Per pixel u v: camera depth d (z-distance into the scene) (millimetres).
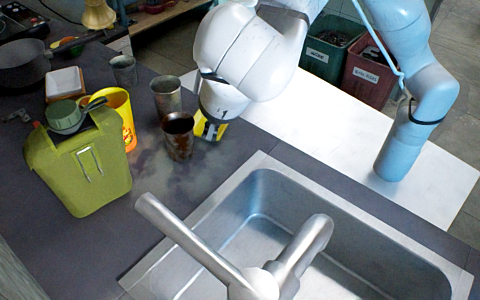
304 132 1012
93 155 525
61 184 518
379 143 990
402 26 546
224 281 175
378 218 627
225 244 759
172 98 736
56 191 533
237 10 299
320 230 245
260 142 757
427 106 690
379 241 617
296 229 768
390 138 821
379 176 900
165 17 2365
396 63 1897
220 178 684
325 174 698
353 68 1844
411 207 835
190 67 2459
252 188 737
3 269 320
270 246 760
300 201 703
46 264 545
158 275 573
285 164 714
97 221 606
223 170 698
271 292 170
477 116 2191
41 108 821
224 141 756
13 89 845
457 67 2624
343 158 944
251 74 305
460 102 2291
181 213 625
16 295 276
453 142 2002
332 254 733
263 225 797
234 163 712
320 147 971
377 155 904
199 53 318
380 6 529
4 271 316
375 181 890
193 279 701
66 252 562
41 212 614
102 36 873
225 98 397
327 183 682
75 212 583
